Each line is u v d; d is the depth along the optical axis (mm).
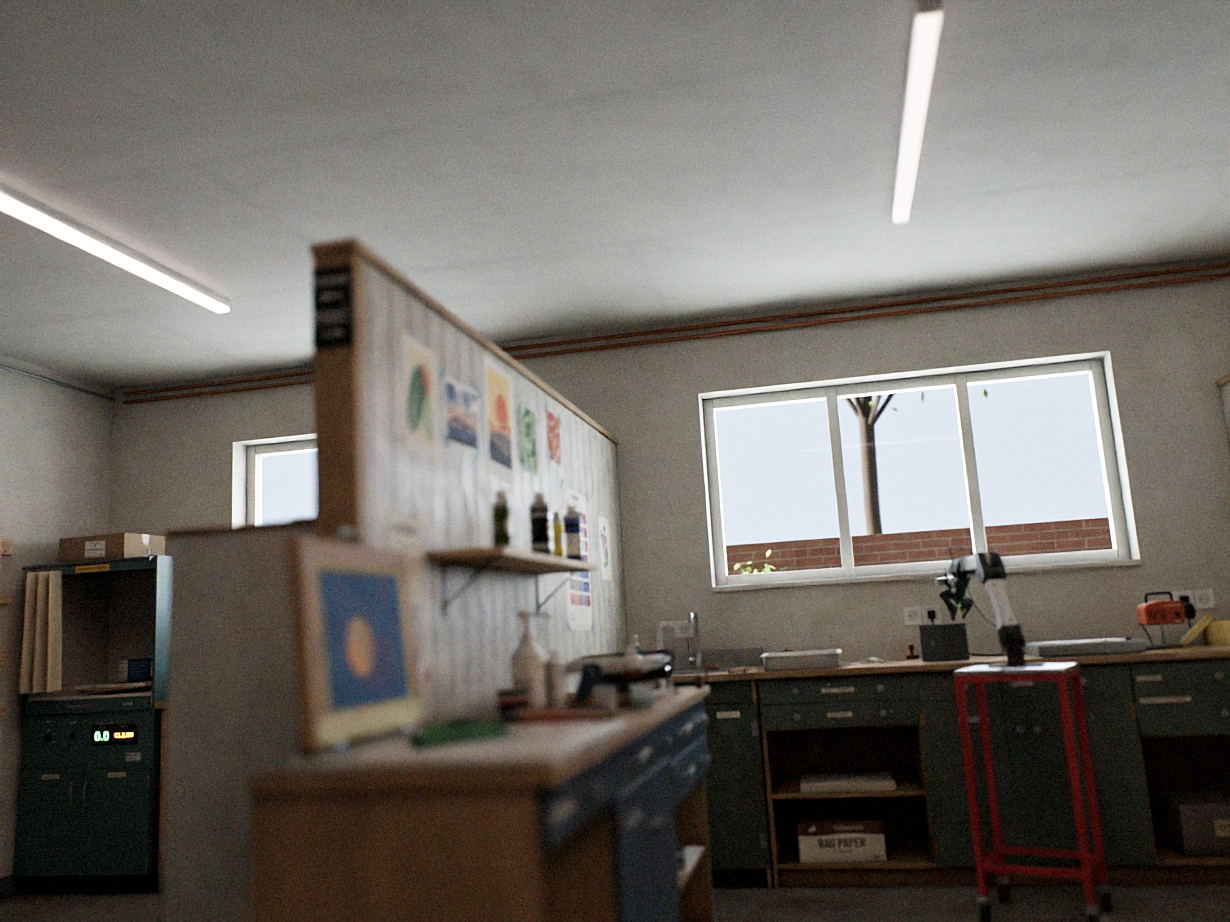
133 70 2795
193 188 3527
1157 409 4842
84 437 5835
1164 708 4099
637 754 2493
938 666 4286
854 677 4371
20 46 2655
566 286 4758
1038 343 5006
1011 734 4204
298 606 1960
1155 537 4756
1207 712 4064
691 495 5255
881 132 3413
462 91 3001
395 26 2664
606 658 3412
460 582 2993
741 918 3927
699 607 5156
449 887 1752
